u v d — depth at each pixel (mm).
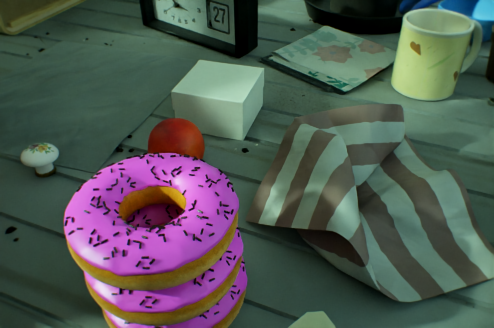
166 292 268
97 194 277
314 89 598
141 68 640
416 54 544
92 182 287
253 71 527
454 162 476
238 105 476
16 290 350
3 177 456
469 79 621
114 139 501
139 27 762
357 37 694
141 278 244
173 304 266
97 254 246
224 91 491
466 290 351
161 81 611
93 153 484
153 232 254
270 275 362
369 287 353
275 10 835
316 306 339
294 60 646
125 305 266
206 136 513
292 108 560
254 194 437
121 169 294
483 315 334
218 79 512
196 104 491
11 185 446
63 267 368
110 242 249
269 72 635
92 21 783
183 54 680
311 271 365
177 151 431
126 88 596
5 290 350
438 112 554
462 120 543
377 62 642
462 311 336
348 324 328
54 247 384
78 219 263
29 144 498
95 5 845
